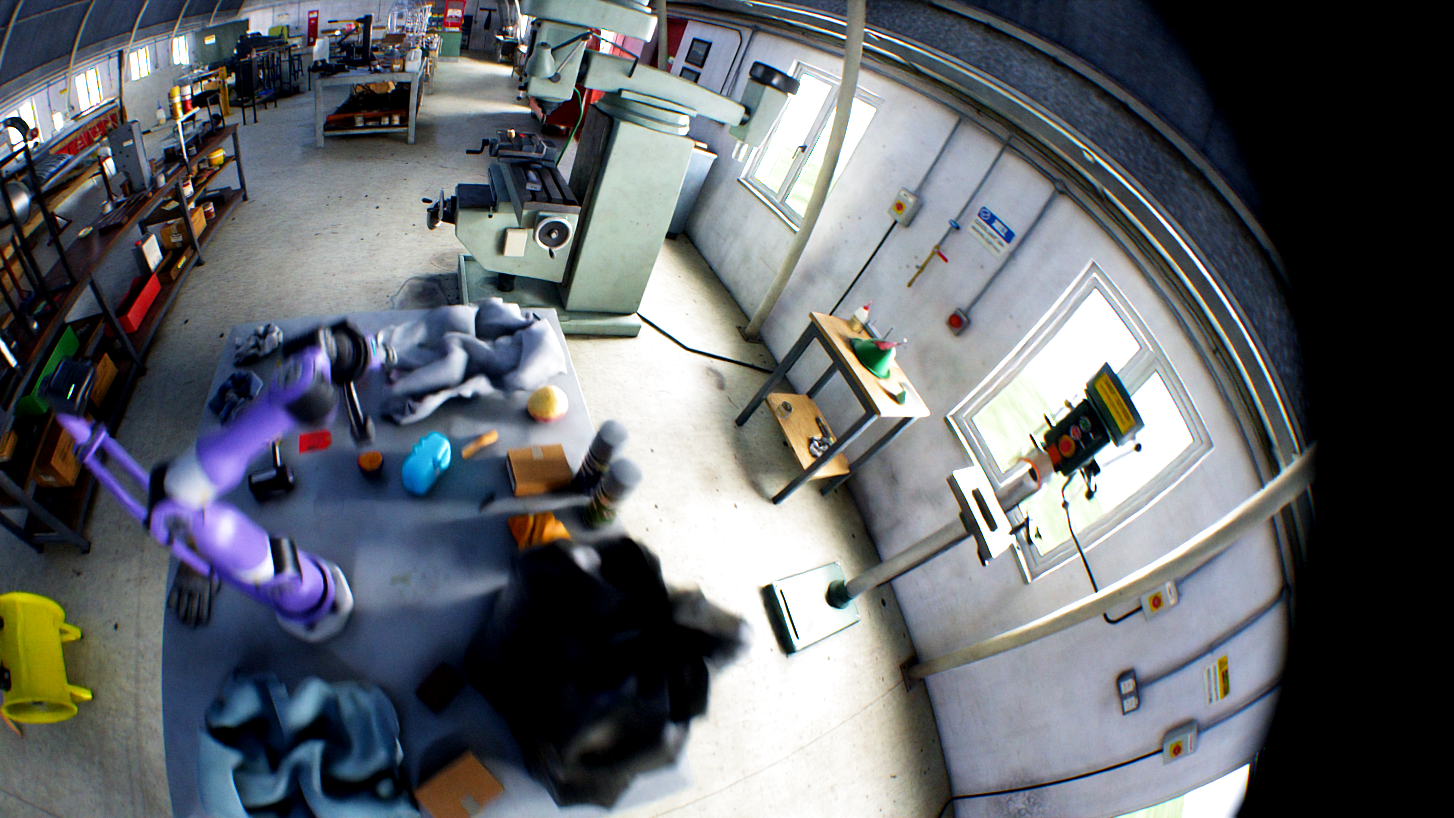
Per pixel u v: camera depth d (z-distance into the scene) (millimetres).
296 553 547
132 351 1505
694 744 1356
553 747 390
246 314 2012
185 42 5367
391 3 8685
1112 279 633
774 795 1264
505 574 822
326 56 7185
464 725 650
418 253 2593
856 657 1668
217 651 593
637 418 2169
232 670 585
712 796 1246
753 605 1728
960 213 1260
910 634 1790
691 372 2474
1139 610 545
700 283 3132
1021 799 841
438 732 633
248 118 4184
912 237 1603
